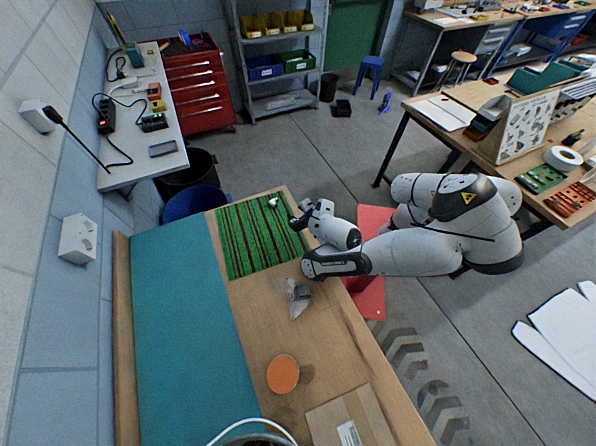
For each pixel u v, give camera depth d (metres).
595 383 1.340
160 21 2.010
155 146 0.985
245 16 2.169
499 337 1.500
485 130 1.234
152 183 1.508
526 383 1.354
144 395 0.619
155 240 0.900
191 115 2.312
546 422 1.248
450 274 1.747
